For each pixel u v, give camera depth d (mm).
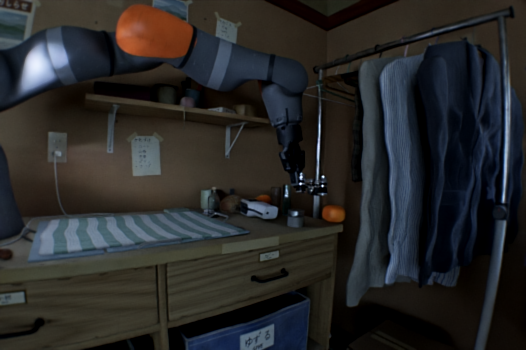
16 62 521
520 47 794
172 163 1041
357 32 1370
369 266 875
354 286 800
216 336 653
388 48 933
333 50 1508
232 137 1198
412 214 795
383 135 834
